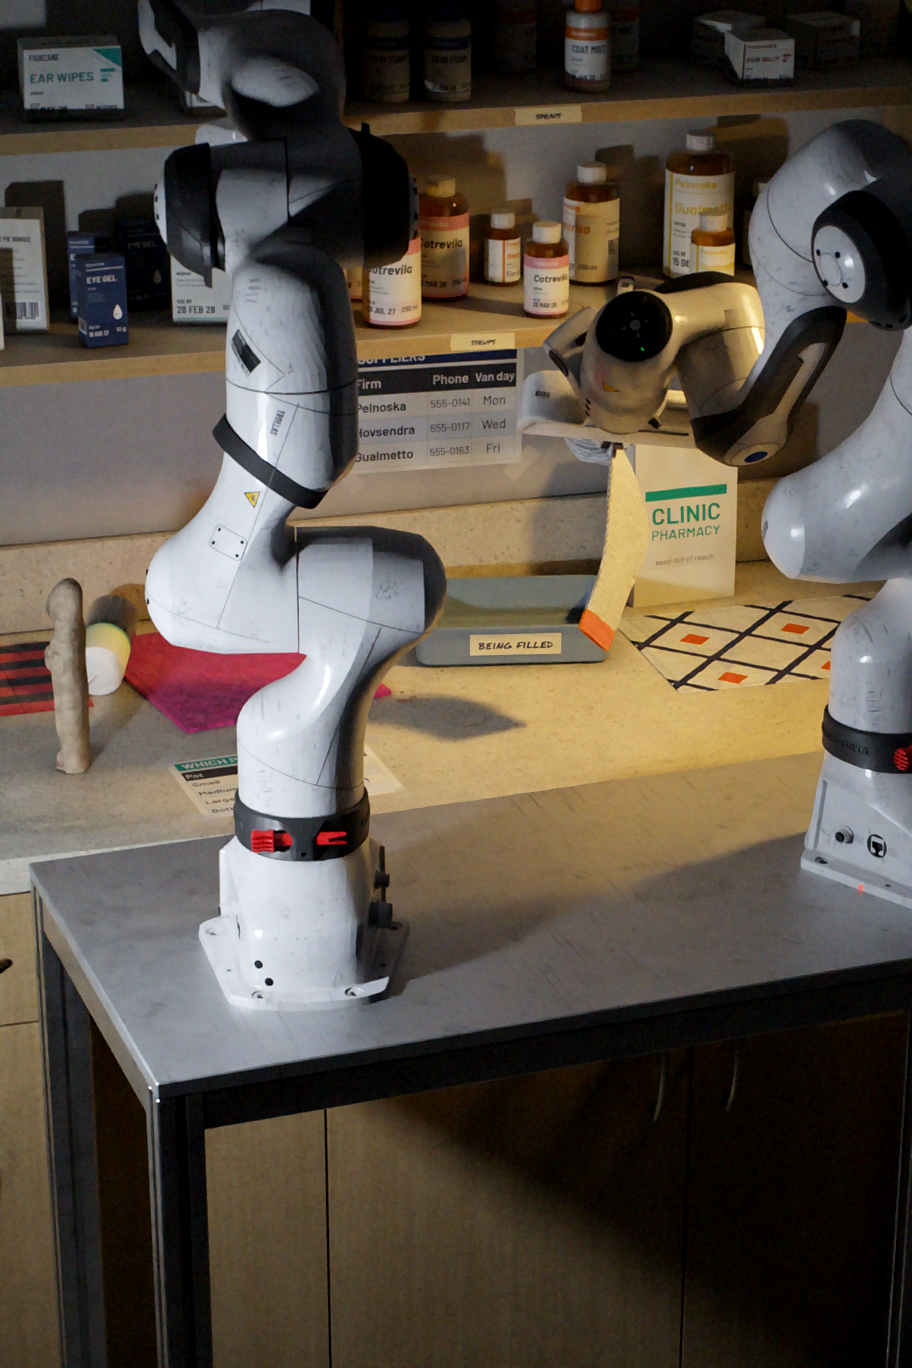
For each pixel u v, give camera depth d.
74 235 3.594
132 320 3.644
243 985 2.961
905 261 2.824
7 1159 3.422
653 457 3.853
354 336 2.832
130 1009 2.936
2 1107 3.396
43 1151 3.432
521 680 3.714
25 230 3.544
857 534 3.052
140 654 3.751
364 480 3.894
